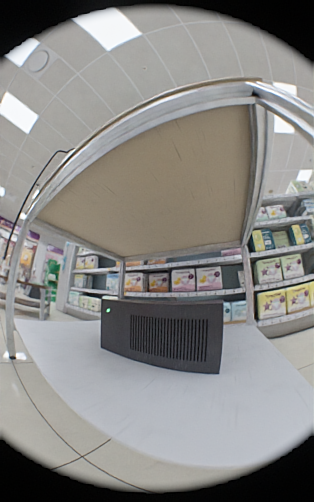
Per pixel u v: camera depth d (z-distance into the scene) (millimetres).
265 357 243
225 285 1462
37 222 619
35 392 181
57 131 1690
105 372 256
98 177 410
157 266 1506
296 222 988
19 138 1419
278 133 1389
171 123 240
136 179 430
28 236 5515
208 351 276
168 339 336
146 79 1028
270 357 230
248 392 129
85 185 440
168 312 364
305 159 1566
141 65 766
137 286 1567
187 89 150
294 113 54
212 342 281
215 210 576
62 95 990
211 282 1219
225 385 181
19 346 437
